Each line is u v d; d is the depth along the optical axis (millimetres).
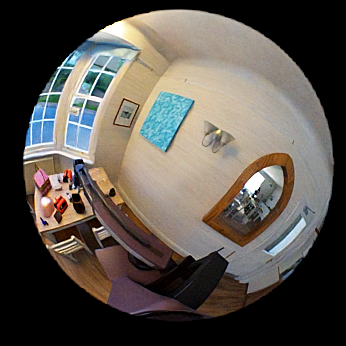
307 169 369
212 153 932
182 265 318
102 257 179
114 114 977
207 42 365
